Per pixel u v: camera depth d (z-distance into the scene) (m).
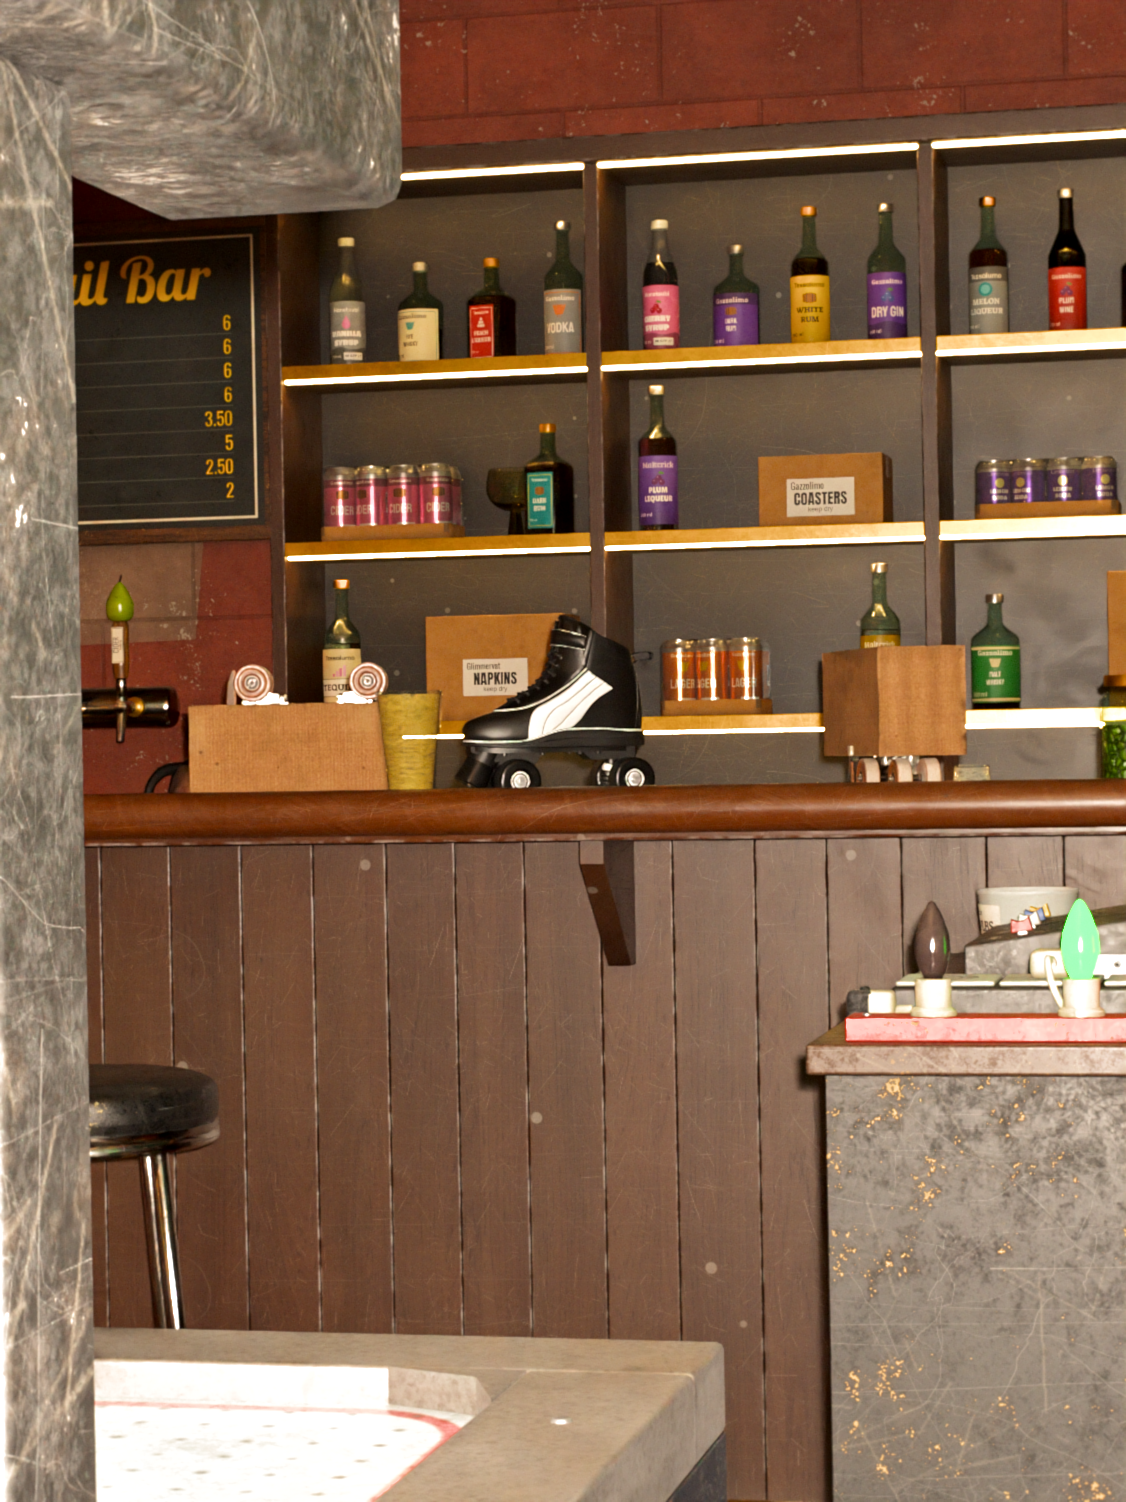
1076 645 6.258
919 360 6.195
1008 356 6.157
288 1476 1.618
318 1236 4.297
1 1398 0.761
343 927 4.286
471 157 6.217
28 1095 0.776
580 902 4.213
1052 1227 2.554
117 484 6.691
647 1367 1.770
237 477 6.632
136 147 0.900
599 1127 4.209
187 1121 3.845
